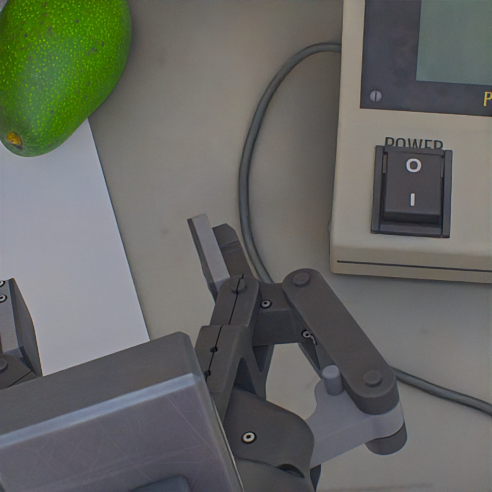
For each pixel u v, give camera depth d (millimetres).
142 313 519
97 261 527
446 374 501
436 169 486
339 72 561
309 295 373
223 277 389
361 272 508
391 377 341
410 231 480
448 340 506
